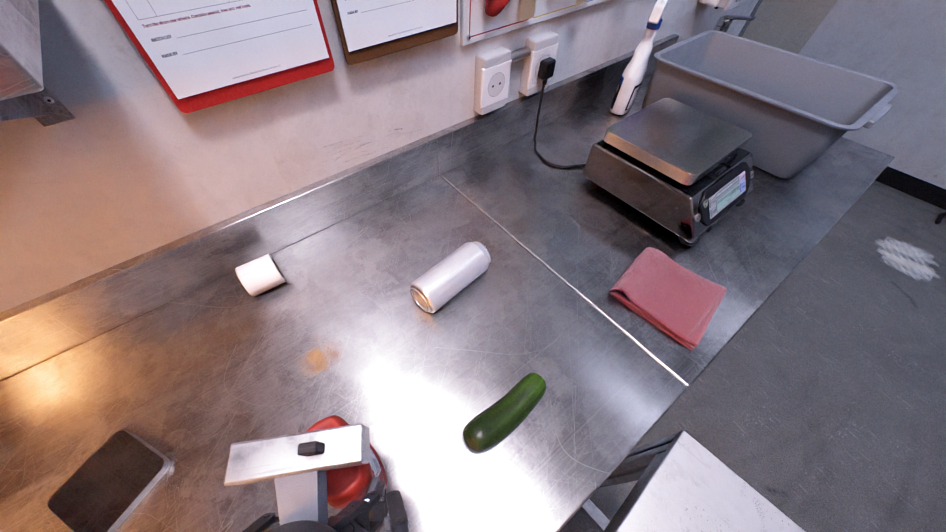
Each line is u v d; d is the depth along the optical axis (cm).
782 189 79.7
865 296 167.9
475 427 43.7
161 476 45.1
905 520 114.4
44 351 54.3
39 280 49.4
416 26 56.4
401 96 65.8
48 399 51.4
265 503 43.4
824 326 158.1
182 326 58.7
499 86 75.3
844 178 82.0
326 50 50.6
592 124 97.0
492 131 85.4
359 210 75.5
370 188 73.3
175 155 49.7
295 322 59.1
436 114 73.8
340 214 72.9
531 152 89.0
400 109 67.5
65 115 40.2
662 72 89.8
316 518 21.8
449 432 48.4
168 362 54.8
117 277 53.7
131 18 37.1
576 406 50.5
